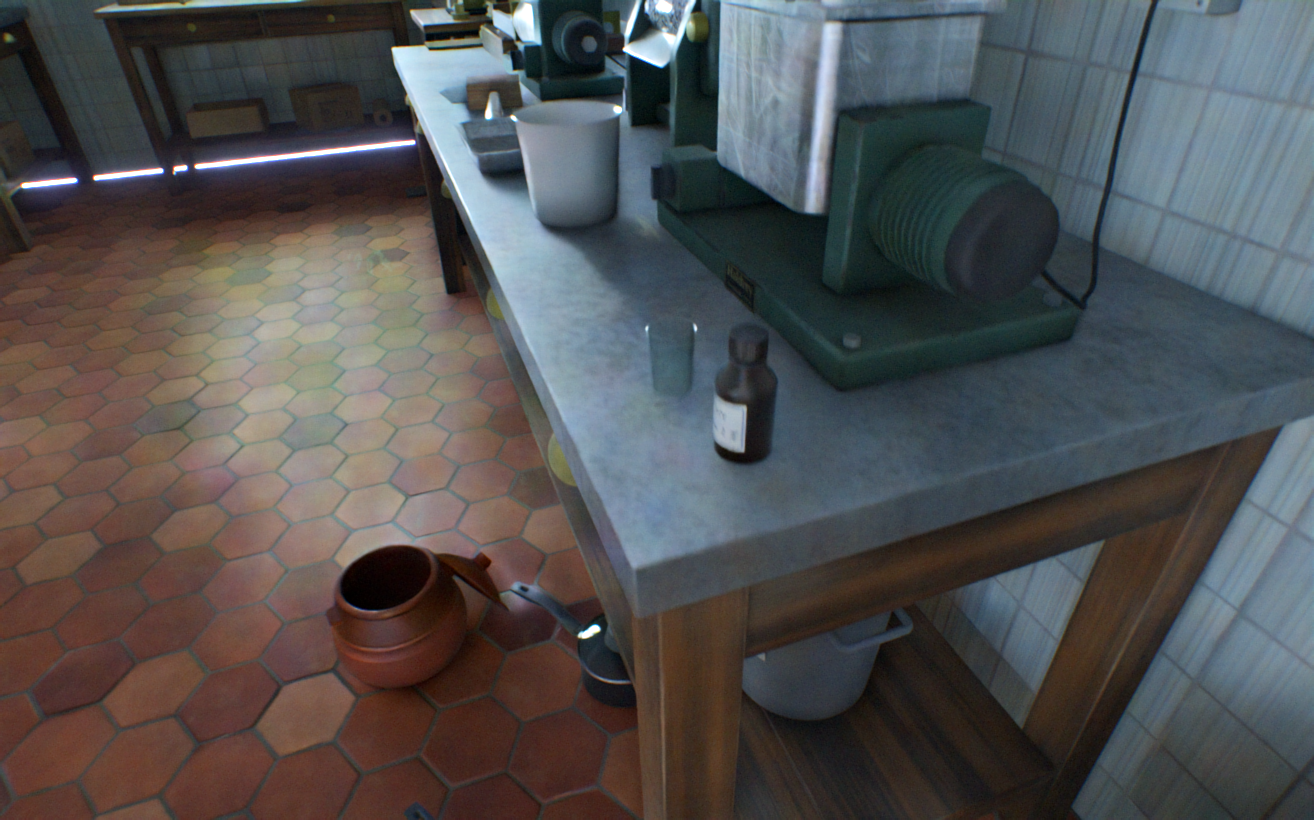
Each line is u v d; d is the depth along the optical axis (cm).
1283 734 83.6
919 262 62.7
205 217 365.0
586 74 171.2
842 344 64.4
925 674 116.9
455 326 261.7
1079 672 96.1
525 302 80.4
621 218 101.7
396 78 454.7
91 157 421.7
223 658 145.8
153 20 352.7
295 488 189.2
